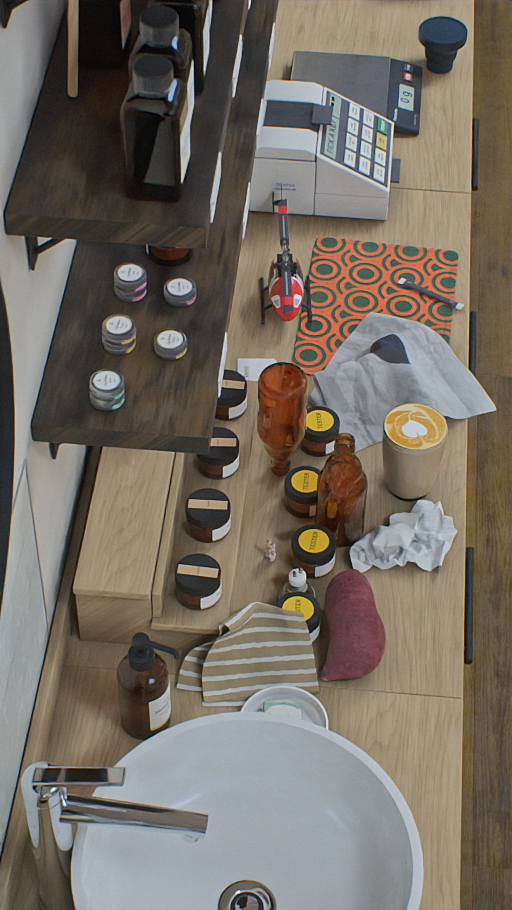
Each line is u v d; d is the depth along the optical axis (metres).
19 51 1.679
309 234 2.715
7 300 1.713
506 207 4.173
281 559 2.268
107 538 2.130
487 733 3.149
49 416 1.887
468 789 3.069
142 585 2.081
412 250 2.688
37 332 1.885
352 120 2.747
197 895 1.912
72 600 2.174
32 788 1.729
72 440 1.892
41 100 1.780
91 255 2.070
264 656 2.149
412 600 2.224
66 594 2.148
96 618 2.135
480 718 3.171
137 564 2.103
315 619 2.146
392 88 2.938
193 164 1.711
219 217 2.121
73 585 2.080
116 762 2.053
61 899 1.886
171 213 1.660
